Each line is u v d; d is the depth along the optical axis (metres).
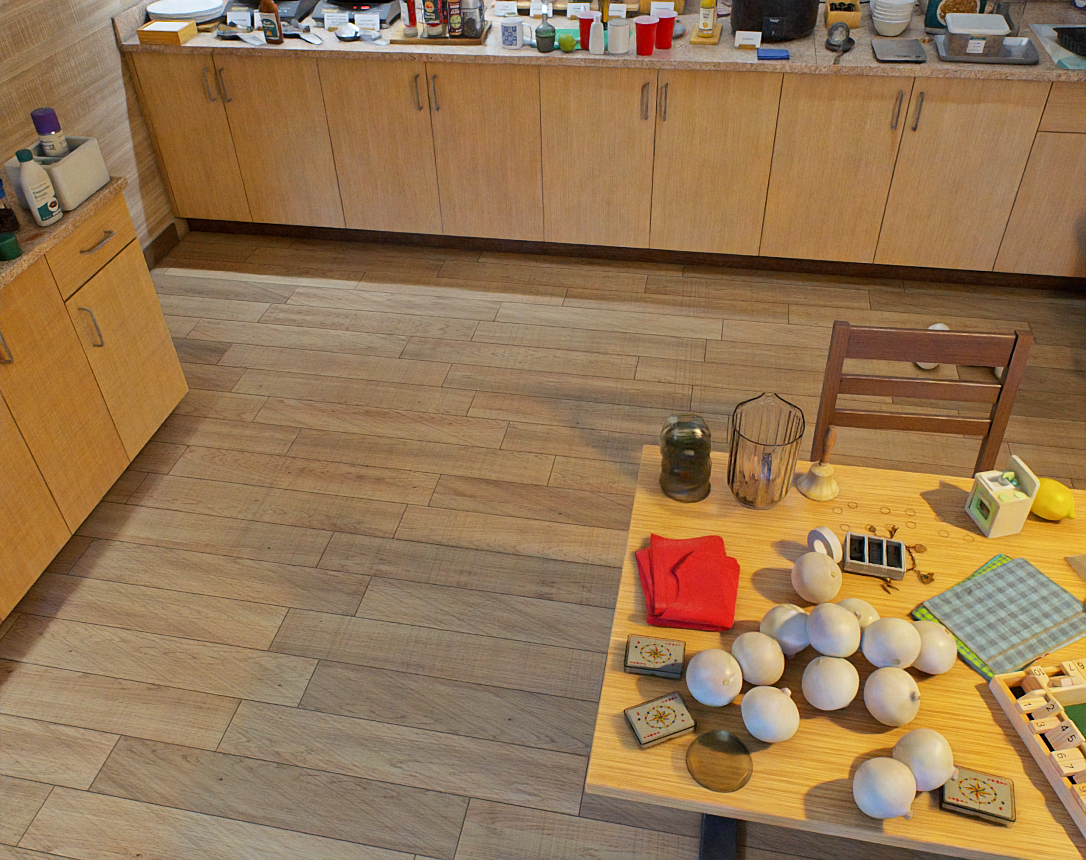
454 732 2.317
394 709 2.374
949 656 1.474
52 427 2.627
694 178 3.718
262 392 3.451
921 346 2.117
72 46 3.573
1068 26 3.552
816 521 1.797
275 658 2.512
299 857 2.085
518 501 2.951
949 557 1.713
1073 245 3.578
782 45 3.506
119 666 2.510
